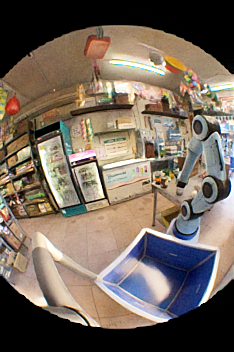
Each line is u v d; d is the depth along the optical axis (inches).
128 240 42.59
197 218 14.33
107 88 48.75
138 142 91.32
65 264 5.17
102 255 34.91
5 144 37.25
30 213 67.60
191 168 15.93
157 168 107.08
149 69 35.37
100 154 84.43
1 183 43.04
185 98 74.97
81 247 39.87
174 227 18.90
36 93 31.47
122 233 48.19
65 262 5.28
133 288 13.78
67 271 23.51
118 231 50.18
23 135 45.29
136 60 26.23
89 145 65.12
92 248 39.41
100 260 31.99
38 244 3.40
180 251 14.74
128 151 90.99
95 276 8.33
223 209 34.00
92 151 59.64
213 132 7.08
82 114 68.43
